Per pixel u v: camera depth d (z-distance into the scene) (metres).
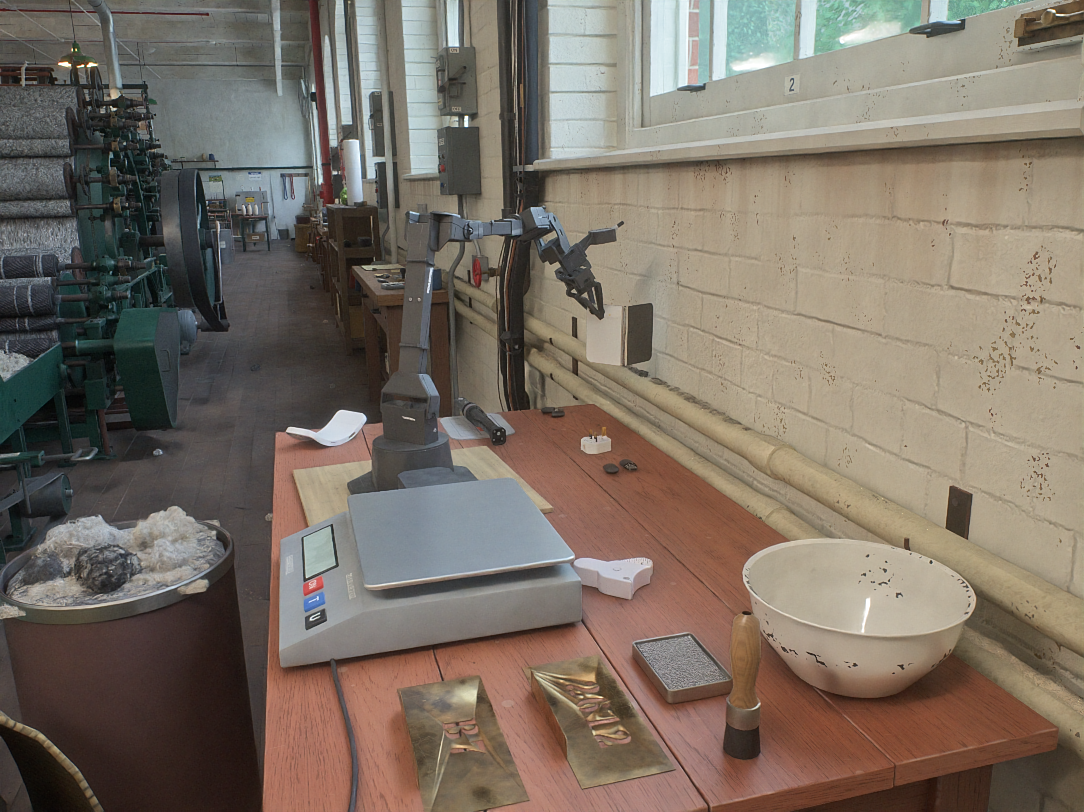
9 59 17.451
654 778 0.751
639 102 2.415
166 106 20.952
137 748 1.524
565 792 0.736
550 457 1.630
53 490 3.231
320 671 0.929
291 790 0.747
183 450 4.404
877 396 1.181
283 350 7.043
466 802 0.726
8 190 4.833
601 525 1.303
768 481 1.482
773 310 1.418
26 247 5.006
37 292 4.299
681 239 1.726
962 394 1.028
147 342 4.039
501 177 3.103
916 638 0.792
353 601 0.956
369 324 5.171
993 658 0.939
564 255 1.706
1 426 3.300
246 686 1.737
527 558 0.988
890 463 1.167
